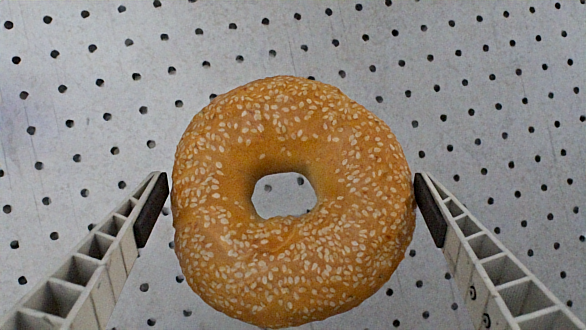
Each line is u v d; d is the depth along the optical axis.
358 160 0.149
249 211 0.153
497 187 0.373
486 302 0.105
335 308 0.141
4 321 0.094
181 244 0.146
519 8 0.383
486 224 0.370
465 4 0.375
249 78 0.341
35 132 0.325
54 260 0.312
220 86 0.337
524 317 0.096
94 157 0.320
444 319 0.360
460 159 0.368
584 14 0.394
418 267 0.358
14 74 0.313
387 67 0.360
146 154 0.326
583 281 0.383
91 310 0.103
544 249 0.378
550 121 0.384
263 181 0.340
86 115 0.320
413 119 0.362
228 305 0.140
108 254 0.115
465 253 0.118
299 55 0.348
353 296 0.141
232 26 0.348
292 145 0.153
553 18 0.389
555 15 0.389
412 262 0.357
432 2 0.369
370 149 0.150
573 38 0.391
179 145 0.157
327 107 0.154
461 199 0.367
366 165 0.148
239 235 0.144
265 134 0.152
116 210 0.134
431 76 0.367
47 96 0.316
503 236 0.372
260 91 0.155
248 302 0.138
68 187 0.316
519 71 0.384
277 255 0.139
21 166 0.311
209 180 0.149
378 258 0.142
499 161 0.374
